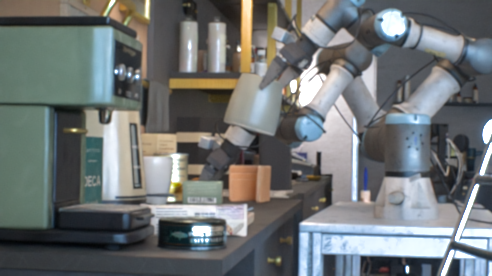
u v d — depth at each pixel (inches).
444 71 74.83
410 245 61.82
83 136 46.08
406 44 70.97
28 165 40.98
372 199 314.23
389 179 69.51
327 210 77.79
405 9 313.96
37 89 40.99
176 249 41.60
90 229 41.31
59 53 40.89
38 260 39.21
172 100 117.24
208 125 108.06
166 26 112.89
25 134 41.03
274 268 70.62
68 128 42.84
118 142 58.63
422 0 313.28
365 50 82.12
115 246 40.93
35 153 40.95
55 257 39.12
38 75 41.00
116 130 58.65
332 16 74.05
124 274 38.88
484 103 303.18
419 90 75.17
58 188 42.27
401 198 67.76
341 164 239.59
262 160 104.76
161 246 42.19
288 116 82.55
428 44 71.17
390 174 69.51
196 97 134.04
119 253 39.47
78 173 45.25
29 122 41.01
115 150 58.46
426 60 312.76
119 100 42.17
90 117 58.31
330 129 240.12
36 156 40.94
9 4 64.55
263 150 104.78
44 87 40.95
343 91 86.49
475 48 71.42
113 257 38.80
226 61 132.46
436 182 202.72
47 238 40.81
